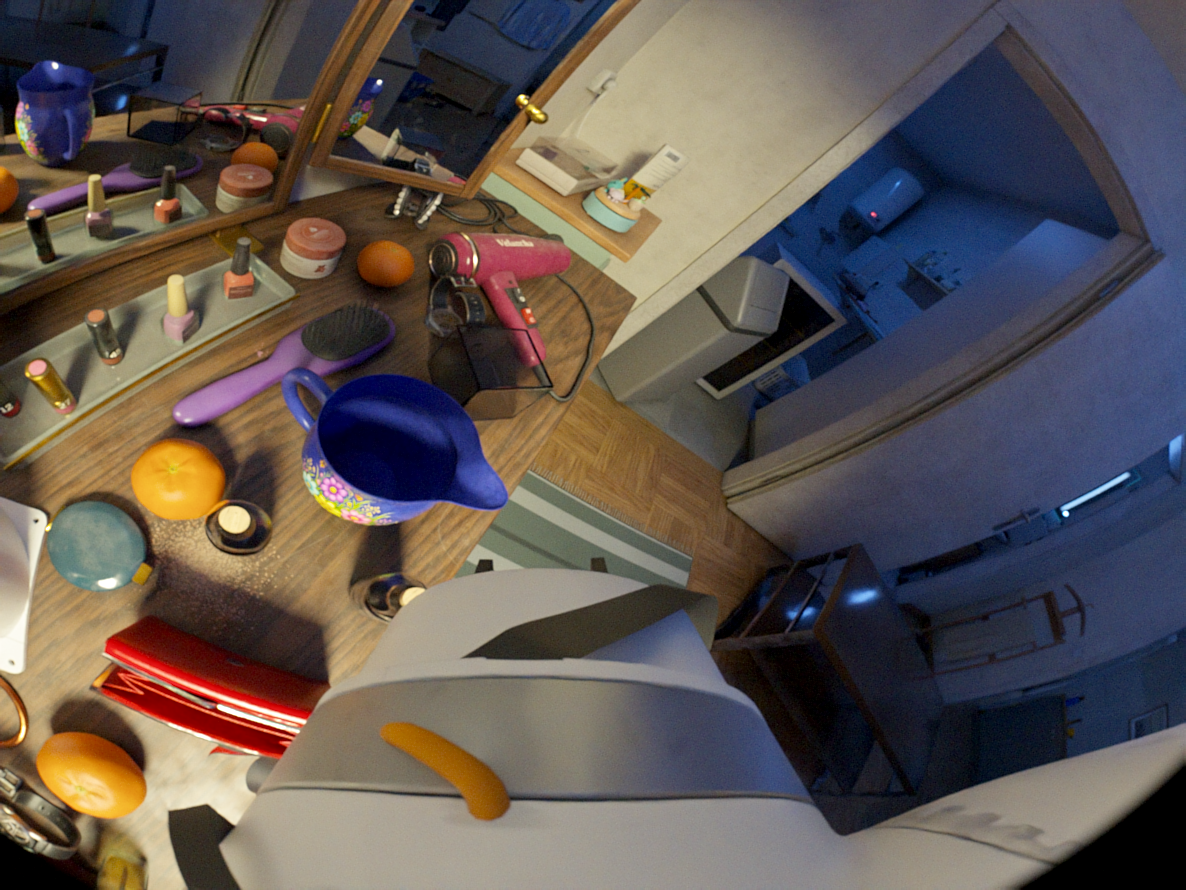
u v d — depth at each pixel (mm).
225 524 148
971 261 2004
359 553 252
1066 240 922
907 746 500
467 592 76
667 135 1020
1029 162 1374
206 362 280
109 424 198
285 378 242
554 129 1038
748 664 1033
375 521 221
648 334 1624
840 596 923
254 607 181
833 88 782
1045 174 1305
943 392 1063
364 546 258
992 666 1039
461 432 259
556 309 614
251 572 198
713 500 1607
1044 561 1162
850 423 1353
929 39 592
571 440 1446
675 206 1127
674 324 1536
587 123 1074
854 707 853
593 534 1191
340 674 175
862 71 724
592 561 112
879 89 732
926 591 1646
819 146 885
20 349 172
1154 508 710
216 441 246
